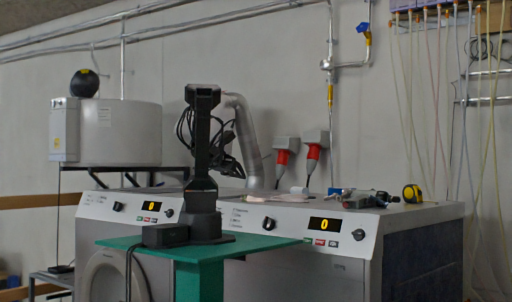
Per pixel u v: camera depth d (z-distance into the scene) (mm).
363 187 2682
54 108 3027
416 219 1745
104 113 2991
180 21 3576
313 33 2882
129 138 3035
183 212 1570
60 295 2907
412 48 2518
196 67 3474
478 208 2320
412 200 1967
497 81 2184
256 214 1853
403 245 1685
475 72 2254
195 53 3481
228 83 3288
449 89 2404
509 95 2240
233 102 2800
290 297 1711
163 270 2116
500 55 2175
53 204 3099
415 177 2506
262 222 1795
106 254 2281
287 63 2995
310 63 2894
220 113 2701
